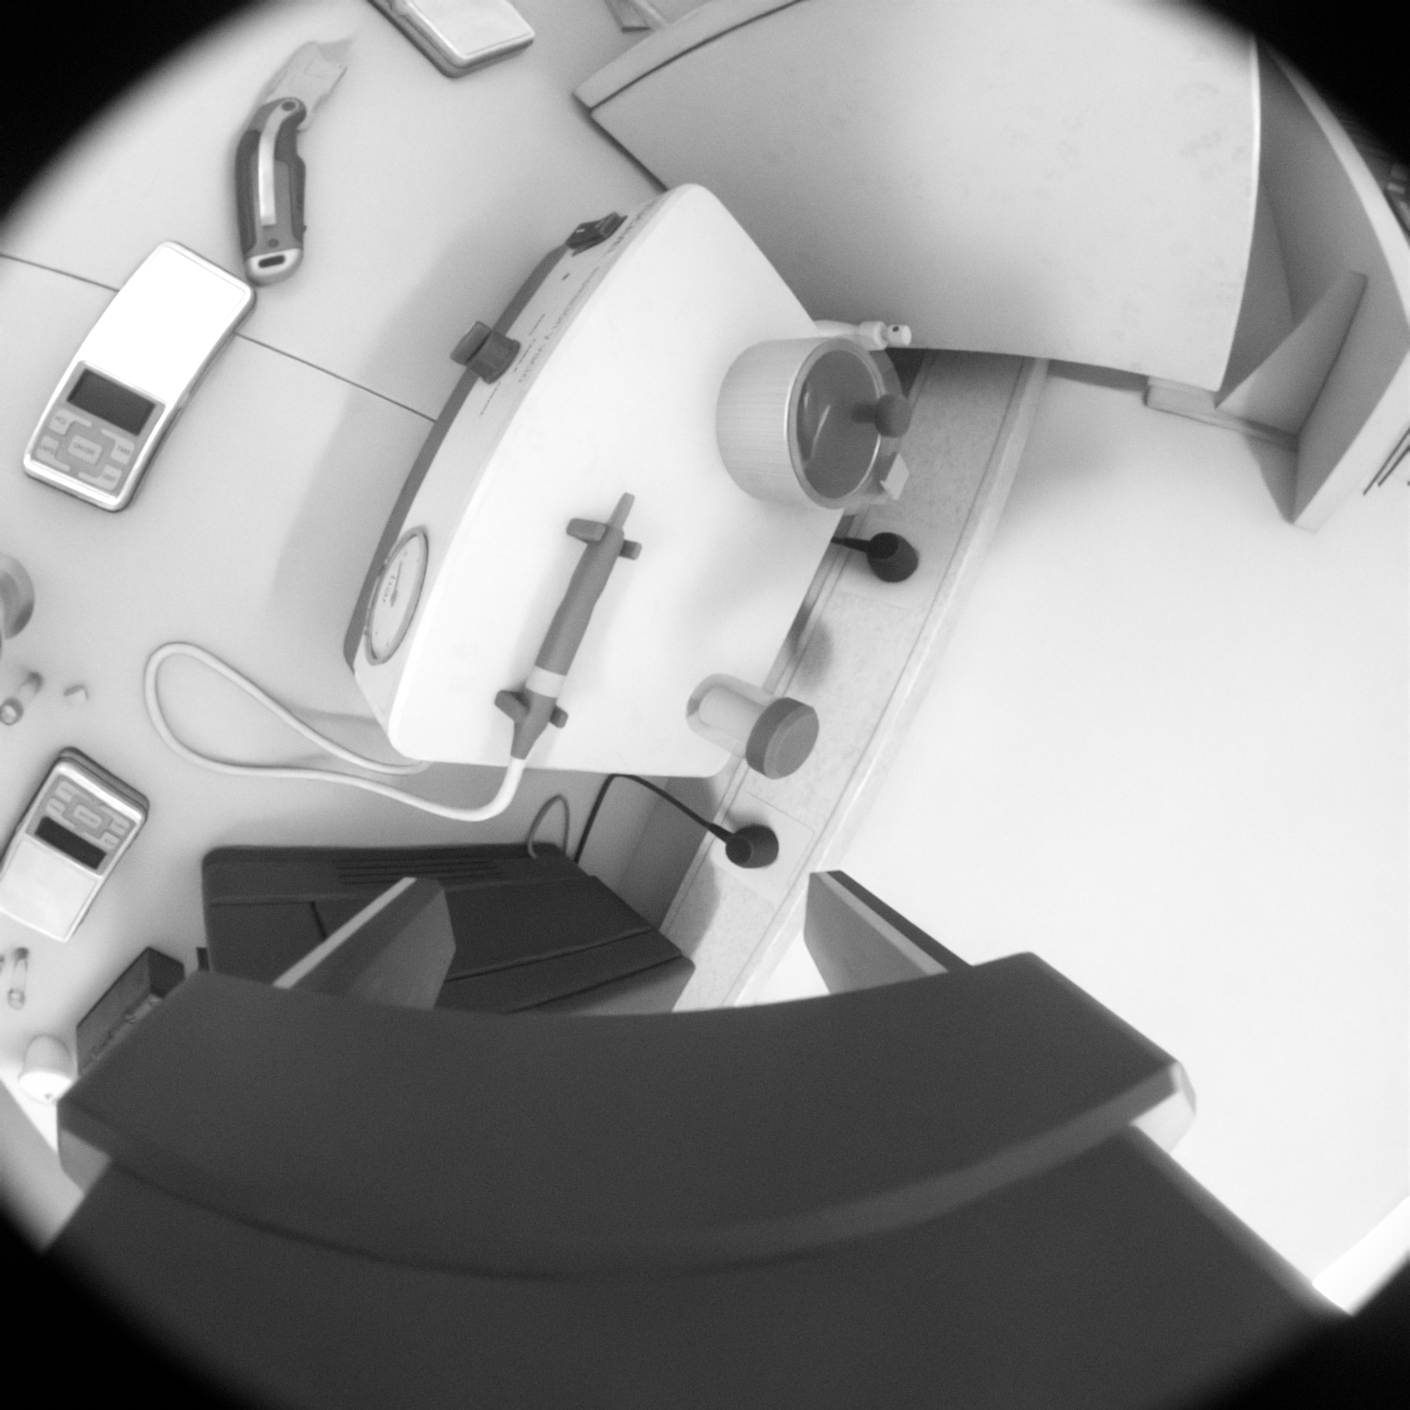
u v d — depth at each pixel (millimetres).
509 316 197
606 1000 260
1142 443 300
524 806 391
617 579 218
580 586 186
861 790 359
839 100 117
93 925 142
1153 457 295
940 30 59
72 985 125
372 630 197
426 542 172
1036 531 352
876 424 192
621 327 159
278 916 191
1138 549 303
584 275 155
